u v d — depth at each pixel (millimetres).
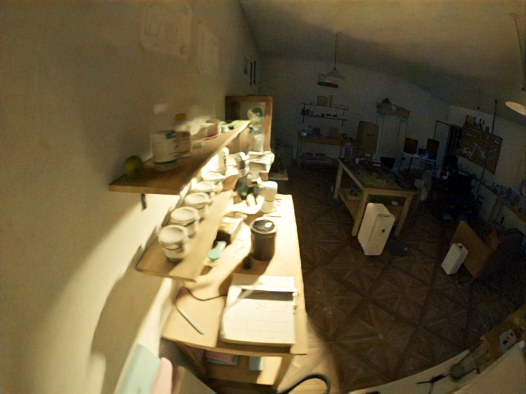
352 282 2041
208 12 879
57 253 271
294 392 1046
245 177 1143
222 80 1457
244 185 1180
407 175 5137
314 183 4486
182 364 865
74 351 246
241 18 1759
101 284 404
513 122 2028
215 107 1377
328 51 3534
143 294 608
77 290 314
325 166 5635
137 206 594
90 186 379
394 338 1353
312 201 3725
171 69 680
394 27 1592
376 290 1908
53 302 234
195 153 688
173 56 666
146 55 496
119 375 372
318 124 5369
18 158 171
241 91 2373
